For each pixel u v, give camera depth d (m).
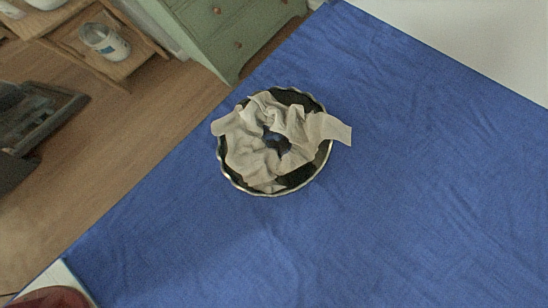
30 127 1.544
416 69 0.692
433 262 0.526
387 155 0.612
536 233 0.534
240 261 0.549
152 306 0.530
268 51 1.753
